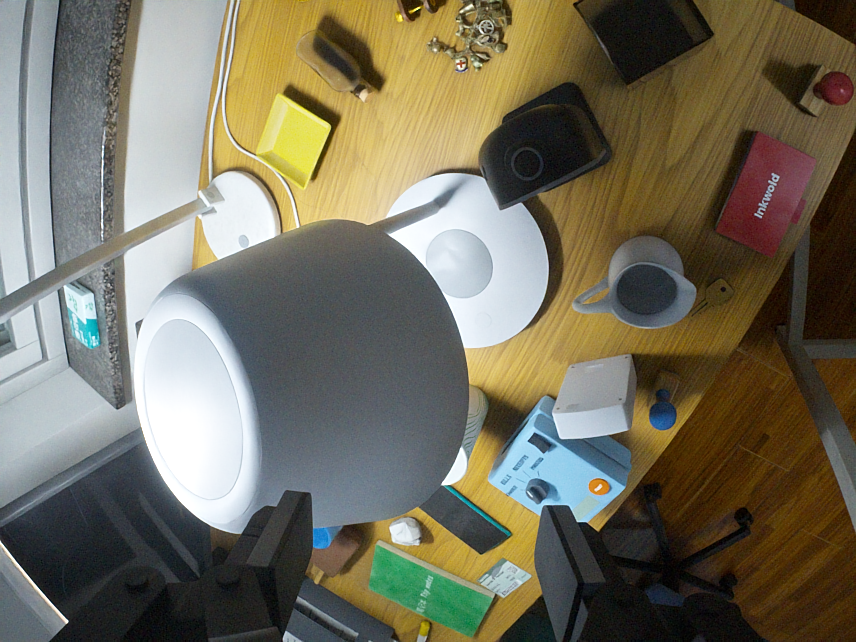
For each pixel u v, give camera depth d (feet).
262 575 0.309
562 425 1.426
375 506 0.825
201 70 1.833
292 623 2.706
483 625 2.497
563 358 1.711
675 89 1.247
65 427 1.946
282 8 1.615
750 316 1.391
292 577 0.357
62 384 2.138
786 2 2.315
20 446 1.751
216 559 3.307
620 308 1.293
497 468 1.726
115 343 1.970
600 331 1.619
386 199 1.754
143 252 2.030
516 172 1.042
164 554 2.207
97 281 1.792
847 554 3.840
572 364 1.701
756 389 3.758
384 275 0.824
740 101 1.182
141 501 1.876
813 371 2.724
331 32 1.584
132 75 1.537
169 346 0.732
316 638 2.669
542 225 1.567
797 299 2.988
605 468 1.570
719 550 4.058
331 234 0.881
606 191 1.444
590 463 1.569
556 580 0.363
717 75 1.182
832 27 2.524
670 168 1.339
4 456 1.671
